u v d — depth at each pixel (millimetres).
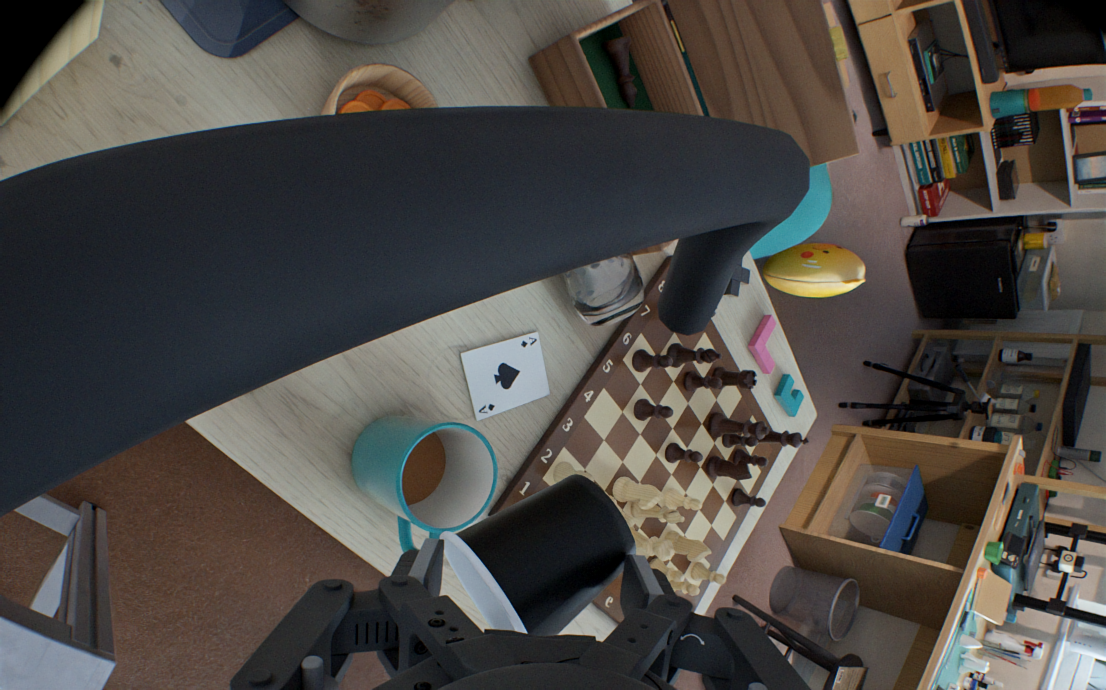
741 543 870
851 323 2585
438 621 147
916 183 2696
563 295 583
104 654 465
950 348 3264
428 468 492
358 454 454
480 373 532
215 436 401
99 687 457
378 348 470
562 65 494
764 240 1560
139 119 334
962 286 2767
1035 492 2026
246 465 418
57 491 885
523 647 152
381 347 471
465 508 456
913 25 2112
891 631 2492
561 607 211
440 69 461
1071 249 2710
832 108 531
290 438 436
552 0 517
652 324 654
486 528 216
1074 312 2846
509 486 571
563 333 590
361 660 1302
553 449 589
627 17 551
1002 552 1938
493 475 448
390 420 457
